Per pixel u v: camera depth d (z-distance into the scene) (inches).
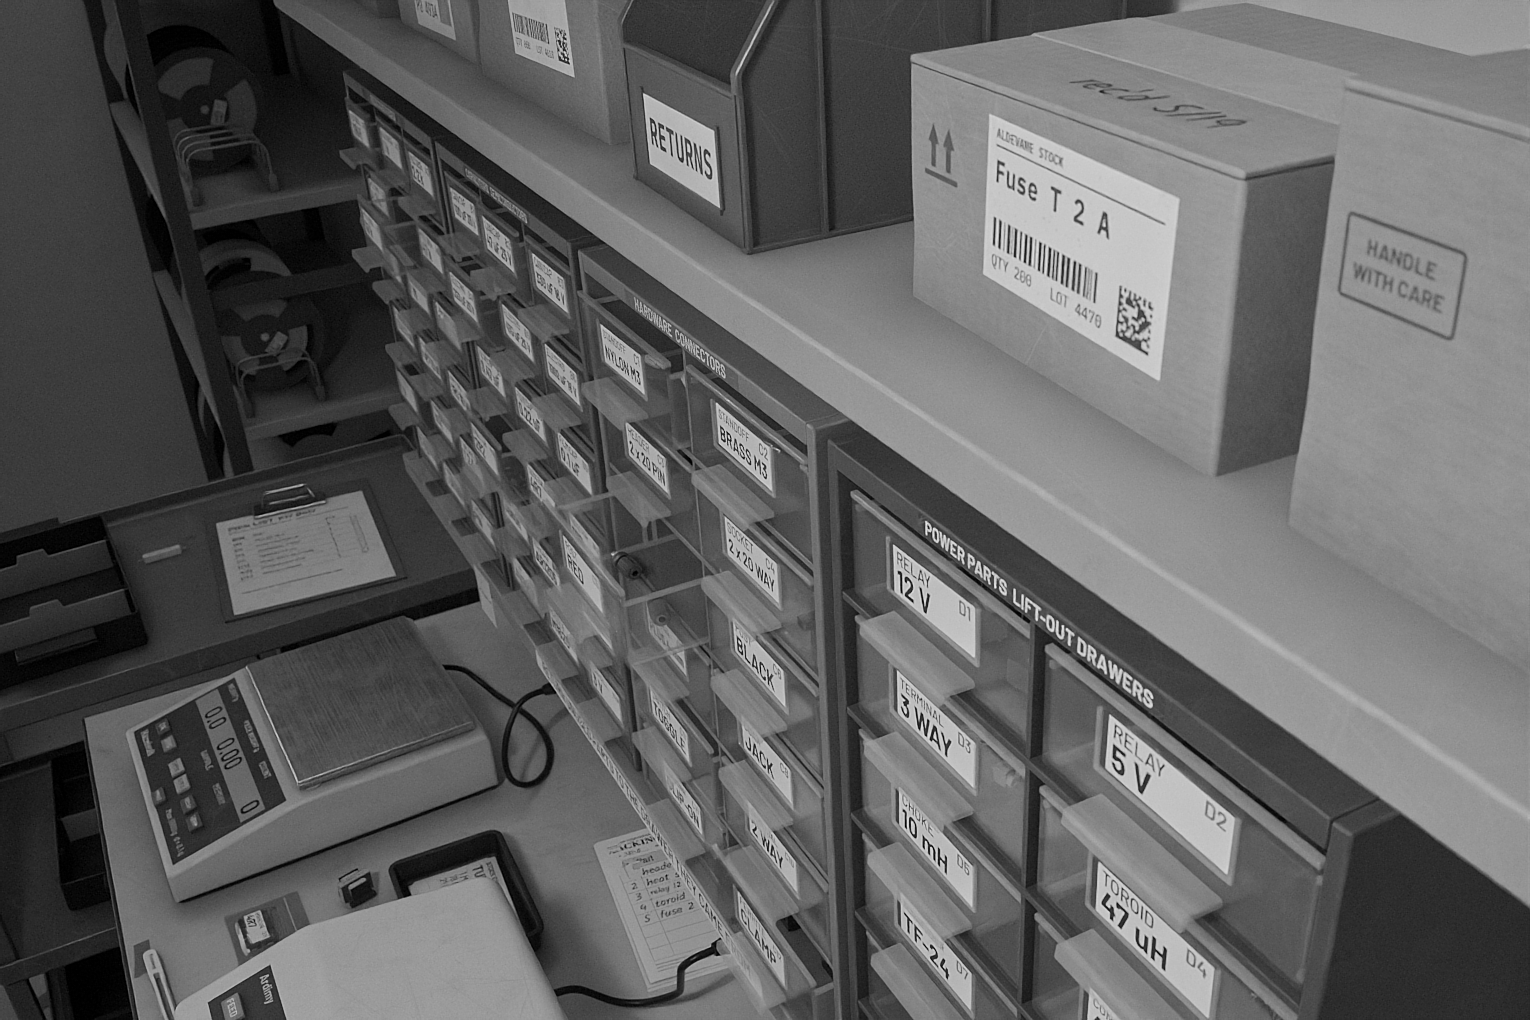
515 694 63.64
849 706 28.48
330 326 101.79
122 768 60.76
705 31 28.24
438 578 73.36
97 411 122.23
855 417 20.68
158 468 126.51
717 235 25.72
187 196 84.15
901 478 24.46
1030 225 19.11
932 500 23.73
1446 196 12.90
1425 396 13.72
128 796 59.13
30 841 80.28
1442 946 18.57
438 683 58.91
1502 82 13.24
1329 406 14.90
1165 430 17.55
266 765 55.87
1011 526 17.71
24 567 75.38
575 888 52.99
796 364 21.98
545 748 60.20
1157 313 17.12
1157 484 16.91
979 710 23.80
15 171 111.84
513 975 41.43
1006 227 19.66
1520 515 13.04
